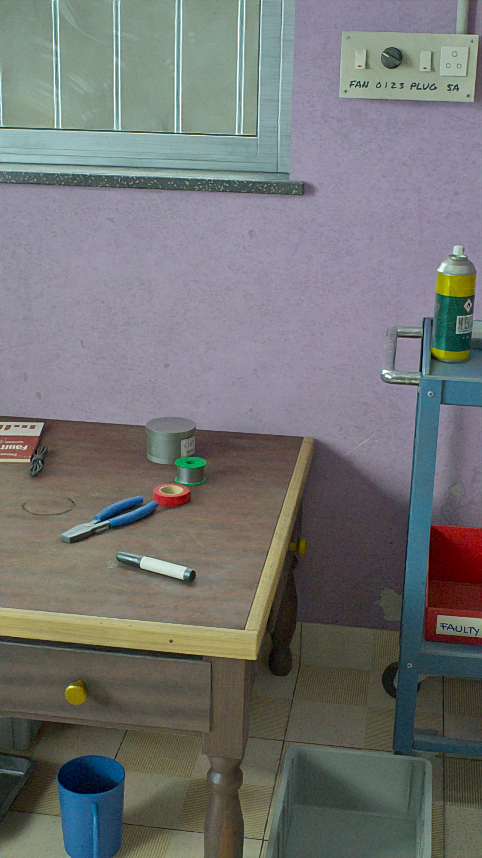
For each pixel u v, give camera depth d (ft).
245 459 7.642
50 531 6.540
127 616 5.650
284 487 7.210
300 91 7.390
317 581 8.436
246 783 7.292
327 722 7.937
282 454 7.741
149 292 7.947
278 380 8.008
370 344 7.835
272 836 6.209
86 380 8.214
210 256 7.808
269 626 6.647
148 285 7.933
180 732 5.799
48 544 6.382
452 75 7.070
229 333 7.955
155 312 7.985
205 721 5.712
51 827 6.856
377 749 7.656
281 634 8.339
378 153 7.439
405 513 8.174
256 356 7.977
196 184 7.589
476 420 7.890
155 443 7.522
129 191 7.751
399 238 7.587
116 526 6.605
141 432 8.083
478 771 7.449
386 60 7.045
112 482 7.229
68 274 7.991
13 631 5.659
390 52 7.027
